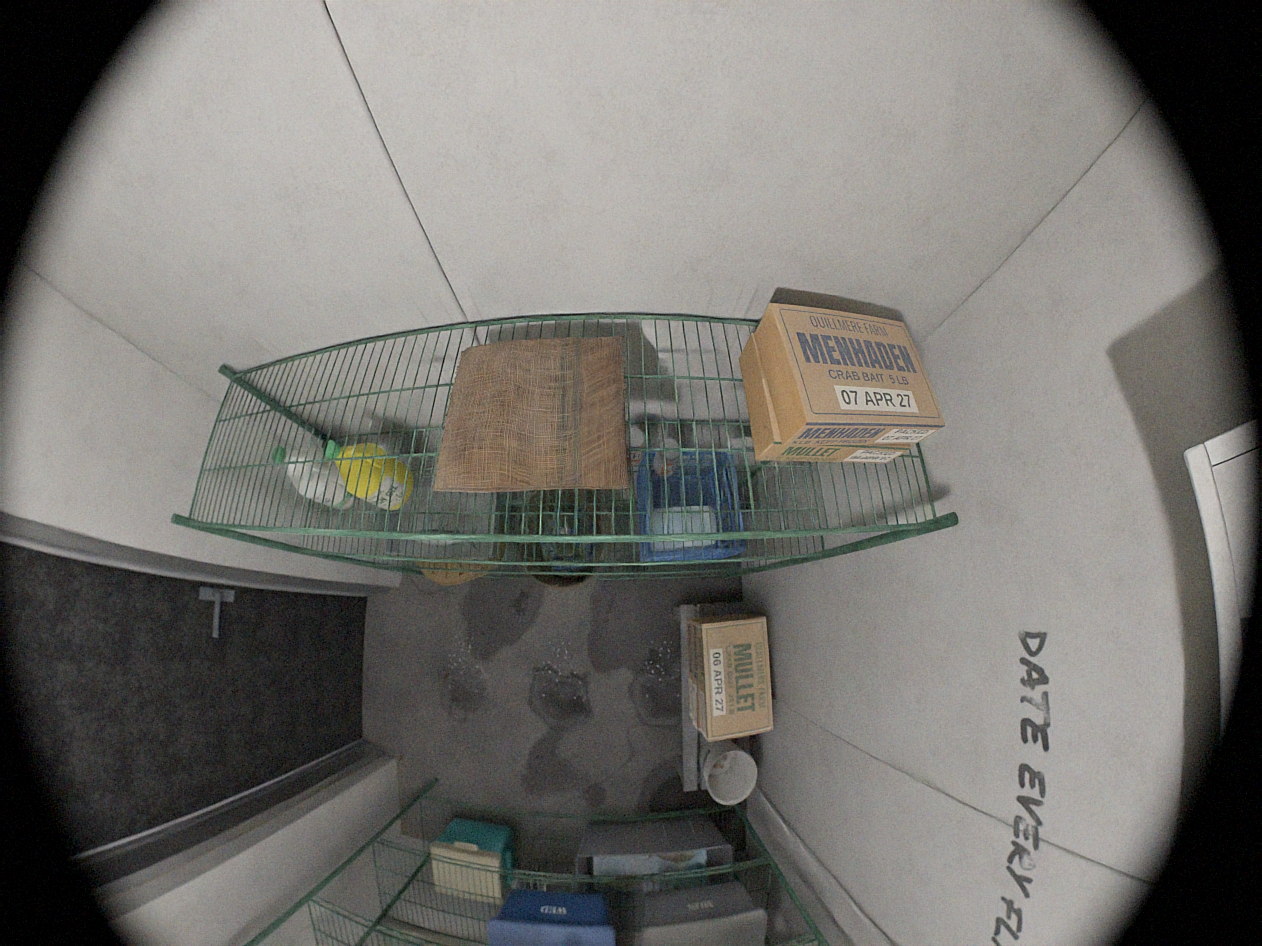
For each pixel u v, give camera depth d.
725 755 1.354
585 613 1.770
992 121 0.172
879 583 0.759
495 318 0.595
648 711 1.626
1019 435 0.368
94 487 0.276
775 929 0.828
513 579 1.814
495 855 1.045
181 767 0.462
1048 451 0.312
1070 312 0.238
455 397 0.505
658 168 0.348
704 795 1.488
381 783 1.309
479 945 0.777
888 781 0.601
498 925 0.678
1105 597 0.203
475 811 1.432
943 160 0.248
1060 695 0.248
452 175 0.332
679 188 0.373
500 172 0.340
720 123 0.287
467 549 1.241
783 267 0.480
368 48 0.167
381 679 1.618
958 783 0.402
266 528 0.453
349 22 0.135
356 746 1.397
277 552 0.928
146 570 0.500
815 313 0.415
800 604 1.181
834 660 0.932
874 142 0.264
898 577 0.689
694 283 0.530
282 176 0.252
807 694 1.068
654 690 1.659
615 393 0.500
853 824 0.682
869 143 0.267
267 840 0.584
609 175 0.357
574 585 1.330
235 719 0.746
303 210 0.309
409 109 0.242
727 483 1.112
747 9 0.169
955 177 0.260
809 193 0.353
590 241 0.454
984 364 0.428
